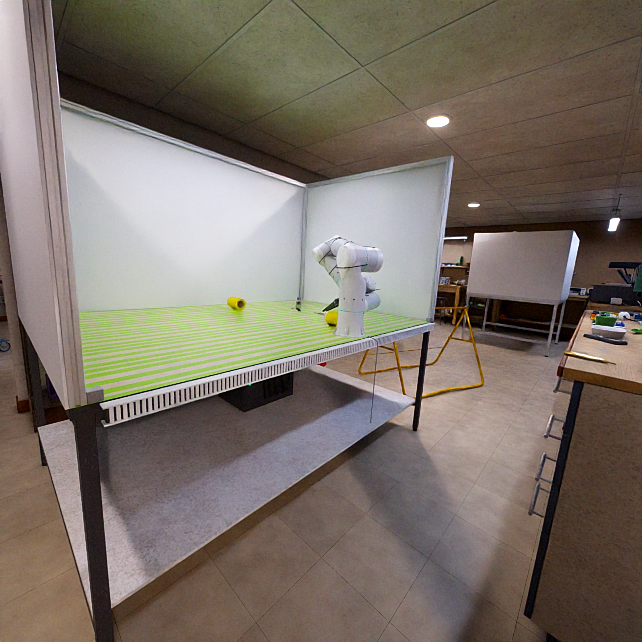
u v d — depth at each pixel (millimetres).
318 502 1436
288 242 2624
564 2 1267
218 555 1148
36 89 502
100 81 2041
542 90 1861
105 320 1447
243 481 1231
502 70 1703
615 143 2501
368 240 2292
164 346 1074
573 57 1570
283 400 1994
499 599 1049
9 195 1078
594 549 783
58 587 1006
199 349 1062
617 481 740
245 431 1599
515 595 1066
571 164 2989
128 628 906
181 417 1703
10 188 1014
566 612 837
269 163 3232
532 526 1369
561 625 848
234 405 1867
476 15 1355
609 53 1532
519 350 4759
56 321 567
